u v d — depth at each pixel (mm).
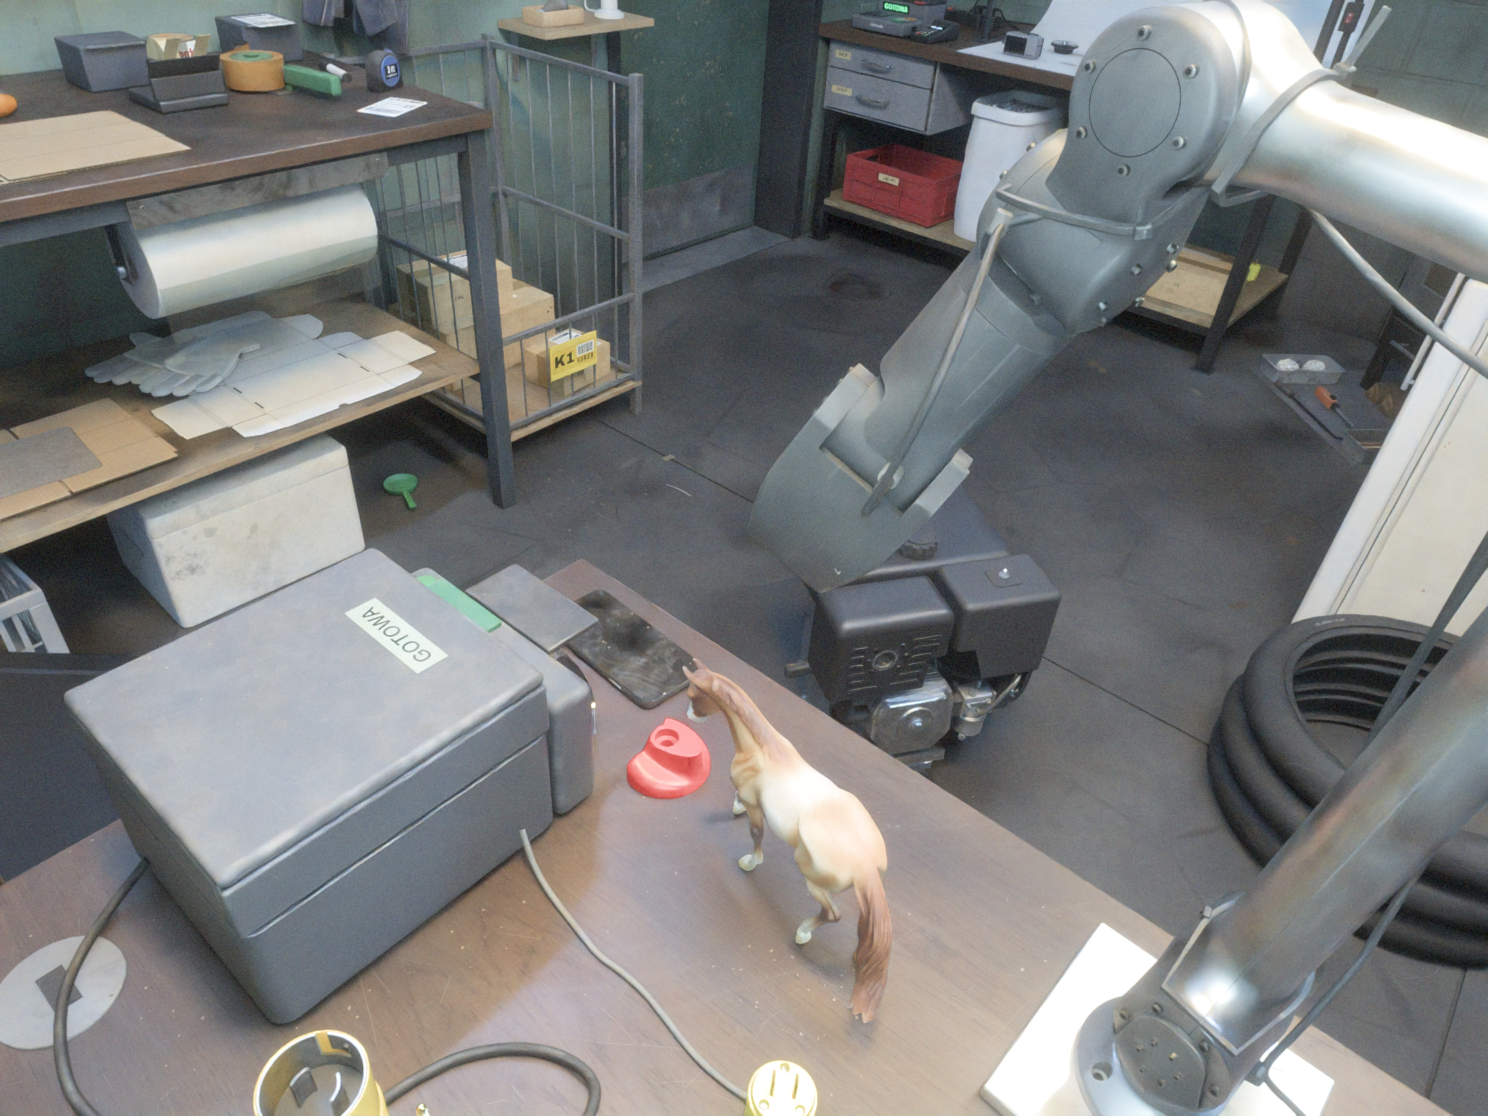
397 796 606
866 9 3688
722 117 3636
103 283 2155
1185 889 1635
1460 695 386
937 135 4207
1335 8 2576
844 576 578
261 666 655
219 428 1902
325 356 2160
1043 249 446
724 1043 639
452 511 2356
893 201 3718
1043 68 3097
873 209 3797
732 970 679
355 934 633
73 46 1771
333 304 2378
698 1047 636
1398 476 1834
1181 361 3259
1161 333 3431
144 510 1853
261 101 1827
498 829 703
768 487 567
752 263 3725
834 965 686
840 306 3453
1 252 1992
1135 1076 541
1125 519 2497
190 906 640
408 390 2068
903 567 1609
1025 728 1903
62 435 1833
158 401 1974
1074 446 2774
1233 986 516
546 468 2527
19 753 1248
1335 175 359
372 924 642
